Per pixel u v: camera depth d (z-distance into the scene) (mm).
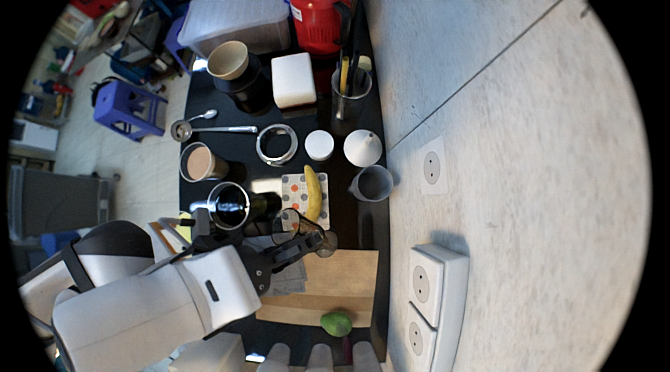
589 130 56
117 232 154
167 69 1196
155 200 1262
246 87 446
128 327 88
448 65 189
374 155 479
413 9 231
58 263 105
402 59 320
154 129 1172
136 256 167
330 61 515
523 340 93
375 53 492
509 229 129
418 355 204
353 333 487
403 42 299
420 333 209
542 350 73
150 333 99
